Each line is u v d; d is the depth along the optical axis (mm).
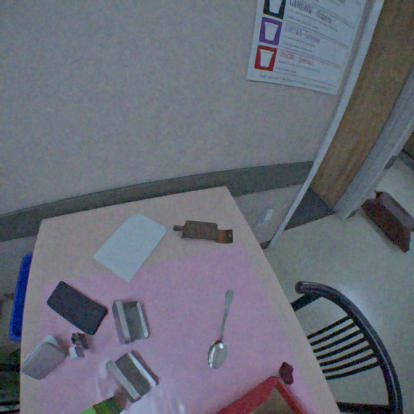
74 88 347
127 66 357
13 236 559
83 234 534
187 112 494
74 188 545
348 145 1340
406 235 1275
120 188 602
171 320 394
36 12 194
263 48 396
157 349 346
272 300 435
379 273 1211
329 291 382
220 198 673
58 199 550
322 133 696
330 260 1314
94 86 363
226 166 686
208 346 358
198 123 529
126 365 313
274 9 316
